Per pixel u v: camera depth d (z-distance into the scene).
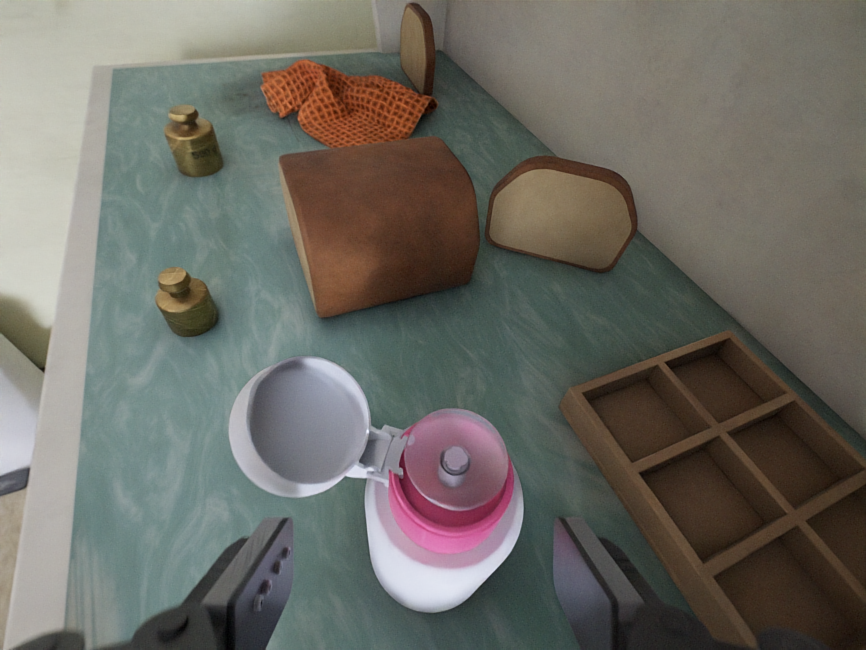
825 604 0.214
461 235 0.297
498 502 0.142
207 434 0.251
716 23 0.307
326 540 0.220
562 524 0.115
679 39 0.334
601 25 0.397
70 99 0.761
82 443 0.242
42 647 0.070
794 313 0.307
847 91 0.251
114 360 0.278
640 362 0.280
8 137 0.765
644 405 0.280
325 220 0.264
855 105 0.249
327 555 0.216
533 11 0.474
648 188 0.394
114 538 0.213
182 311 0.276
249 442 0.129
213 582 0.096
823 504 0.228
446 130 0.512
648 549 0.230
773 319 0.321
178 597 0.200
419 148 0.311
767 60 0.284
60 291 0.315
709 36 0.313
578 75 0.437
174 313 0.275
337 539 0.221
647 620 0.079
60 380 0.269
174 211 0.378
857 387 0.283
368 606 0.204
